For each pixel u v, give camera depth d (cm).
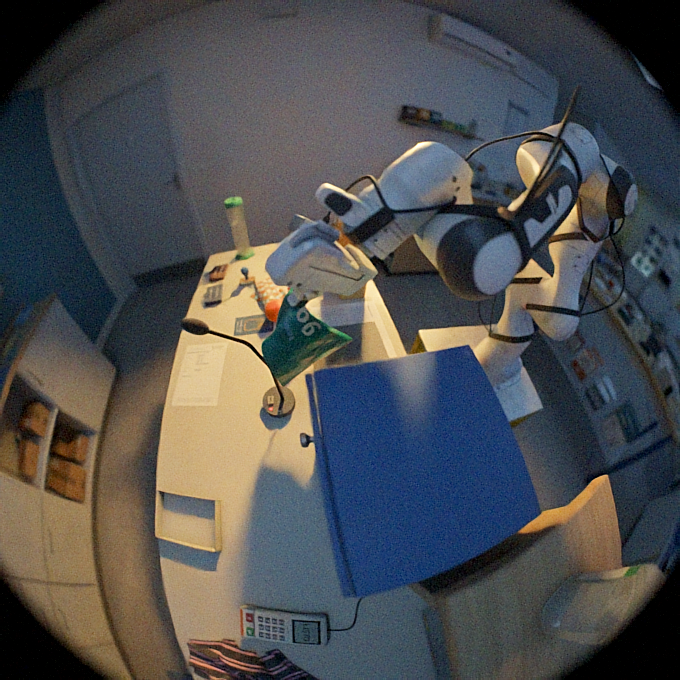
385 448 21.9
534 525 16.4
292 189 174.8
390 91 115.4
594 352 107.0
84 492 69.7
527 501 16.2
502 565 11.0
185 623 17.5
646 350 51.3
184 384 58.4
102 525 67.1
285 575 30.9
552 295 37.2
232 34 57.3
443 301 194.0
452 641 6.4
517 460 19.5
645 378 50.2
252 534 36.3
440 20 47.4
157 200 149.9
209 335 70.1
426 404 24.8
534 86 80.1
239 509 39.6
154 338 165.4
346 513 17.8
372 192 25.4
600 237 25.0
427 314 183.2
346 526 17.0
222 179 153.3
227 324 73.1
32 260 66.4
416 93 115.9
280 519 39.0
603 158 13.2
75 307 121.8
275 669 12.3
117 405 124.1
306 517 39.6
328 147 151.1
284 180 167.2
